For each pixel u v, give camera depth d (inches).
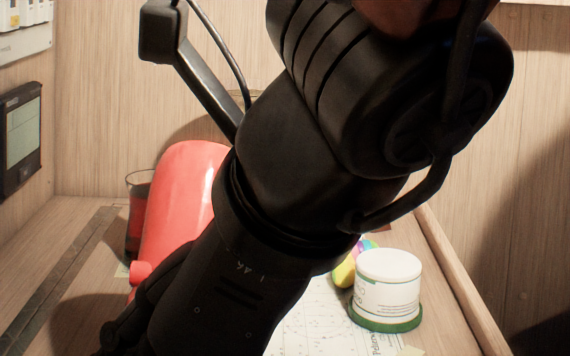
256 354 10.94
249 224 9.54
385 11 6.95
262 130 9.75
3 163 25.34
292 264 9.53
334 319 22.95
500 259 35.25
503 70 8.20
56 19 32.51
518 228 35.18
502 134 34.68
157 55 10.79
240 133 10.02
